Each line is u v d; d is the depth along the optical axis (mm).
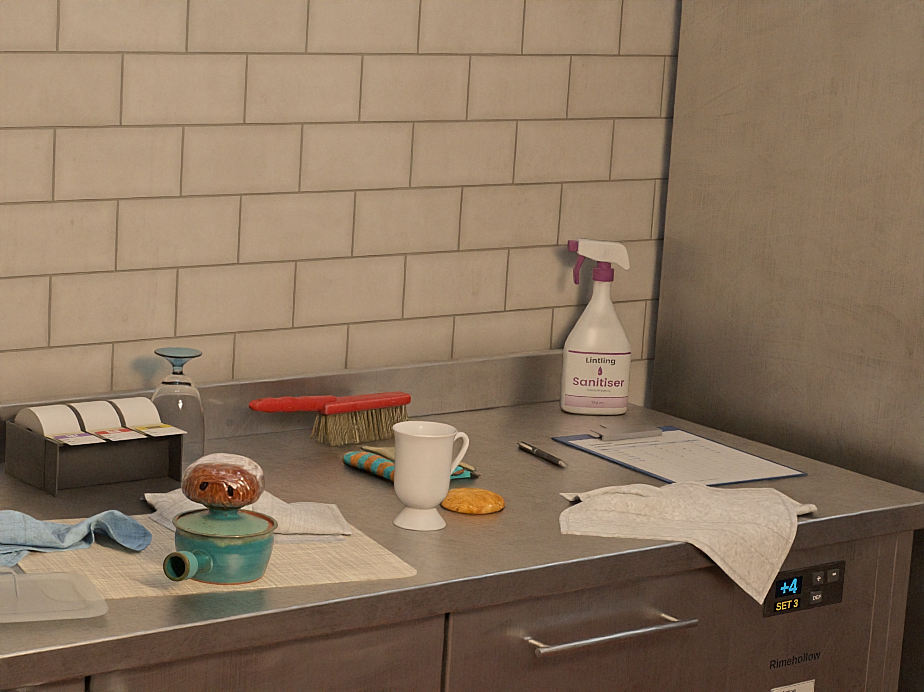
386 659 2762
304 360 3512
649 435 3548
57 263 3225
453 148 3610
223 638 2583
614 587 2971
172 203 3320
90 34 3191
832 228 3530
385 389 3552
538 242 3751
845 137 3497
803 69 3553
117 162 3253
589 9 3725
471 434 3507
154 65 3261
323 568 2781
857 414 3517
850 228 3502
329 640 2705
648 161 3864
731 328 3711
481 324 3710
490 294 3710
